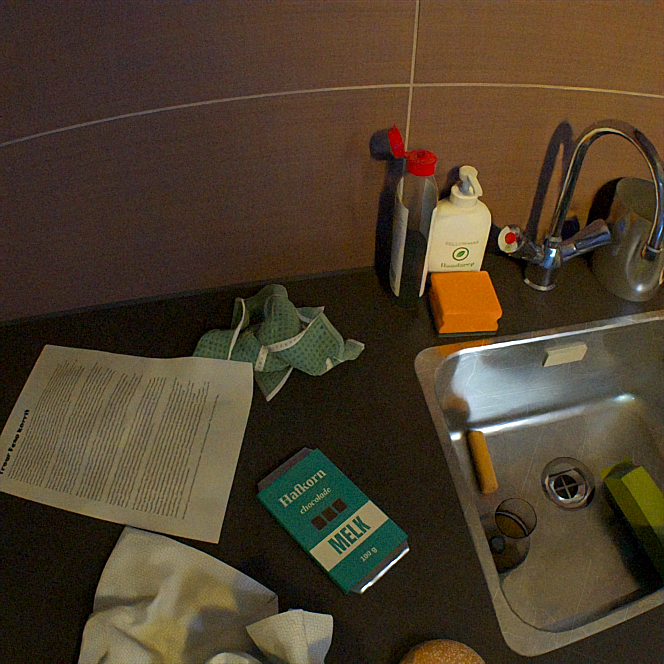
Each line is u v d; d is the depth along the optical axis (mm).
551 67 560
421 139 613
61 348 658
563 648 421
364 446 571
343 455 564
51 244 616
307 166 614
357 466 556
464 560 487
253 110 549
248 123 559
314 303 708
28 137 508
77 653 417
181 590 461
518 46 536
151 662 398
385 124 590
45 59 450
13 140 505
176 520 513
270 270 721
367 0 478
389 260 747
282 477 536
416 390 618
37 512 510
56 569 471
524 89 579
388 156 623
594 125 535
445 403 719
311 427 587
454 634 439
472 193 634
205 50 488
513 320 688
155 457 559
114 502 523
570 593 611
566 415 790
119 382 618
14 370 634
